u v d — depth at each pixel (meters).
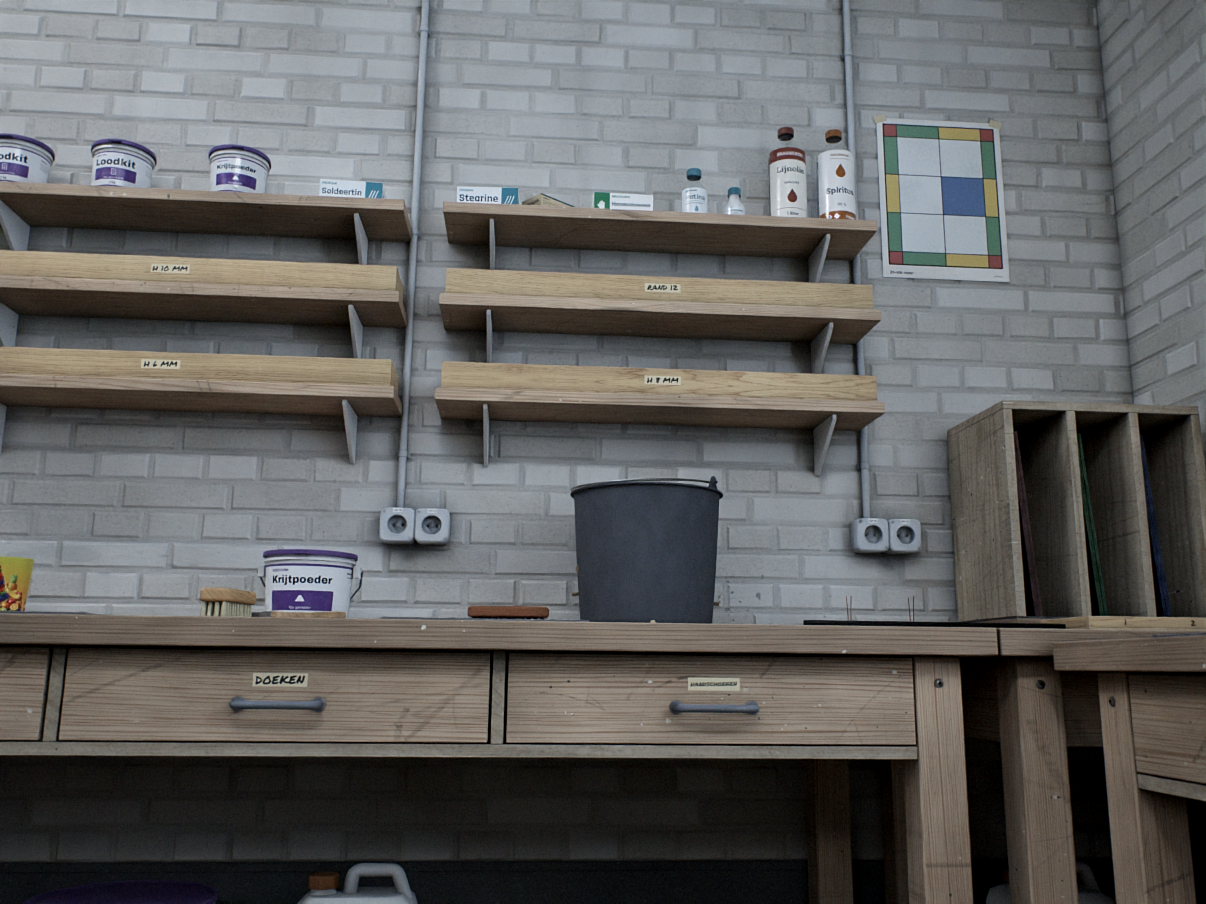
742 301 2.178
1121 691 1.380
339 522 2.173
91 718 1.421
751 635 1.473
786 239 2.267
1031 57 2.528
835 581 2.235
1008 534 1.989
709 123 2.428
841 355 2.337
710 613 1.930
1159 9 2.307
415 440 2.219
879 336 2.356
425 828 2.069
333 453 2.203
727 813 2.118
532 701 1.472
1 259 2.070
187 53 2.355
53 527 2.126
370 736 1.445
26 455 2.150
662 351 2.307
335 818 2.057
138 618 1.411
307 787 2.064
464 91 2.391
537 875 2.065
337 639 1.427
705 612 1.908
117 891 1.716
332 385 2.056
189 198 2.109
